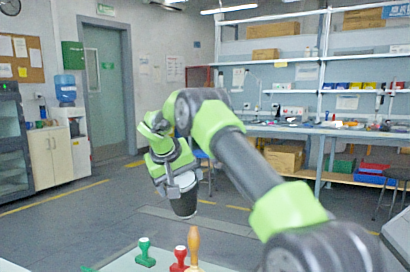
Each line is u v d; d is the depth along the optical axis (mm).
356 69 3649
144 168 5243
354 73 3669
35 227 3148
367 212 3330
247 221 3178
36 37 4265
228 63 4153
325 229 293
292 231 291
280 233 295
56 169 4211
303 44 3954
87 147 4745
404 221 1332
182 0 6277
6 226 3185
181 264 812
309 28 6832
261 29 4319
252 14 7717
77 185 4434
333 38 3775
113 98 5754
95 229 3076
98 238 2895
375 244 287
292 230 294
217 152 409
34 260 2554
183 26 6823
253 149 384
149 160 721
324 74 3829
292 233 286
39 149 3972
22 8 4074
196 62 7422
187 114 445
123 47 5685
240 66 4325
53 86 4586
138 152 6253
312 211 308
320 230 291
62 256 2604
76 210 3552
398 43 3475
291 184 323
